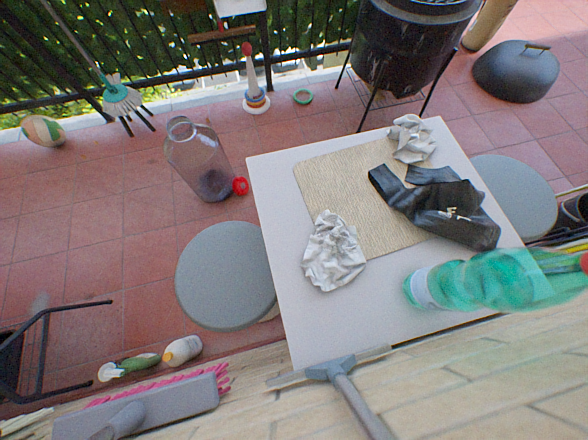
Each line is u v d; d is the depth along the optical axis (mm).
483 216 554
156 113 1711
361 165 610
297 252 530
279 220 559
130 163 1551
